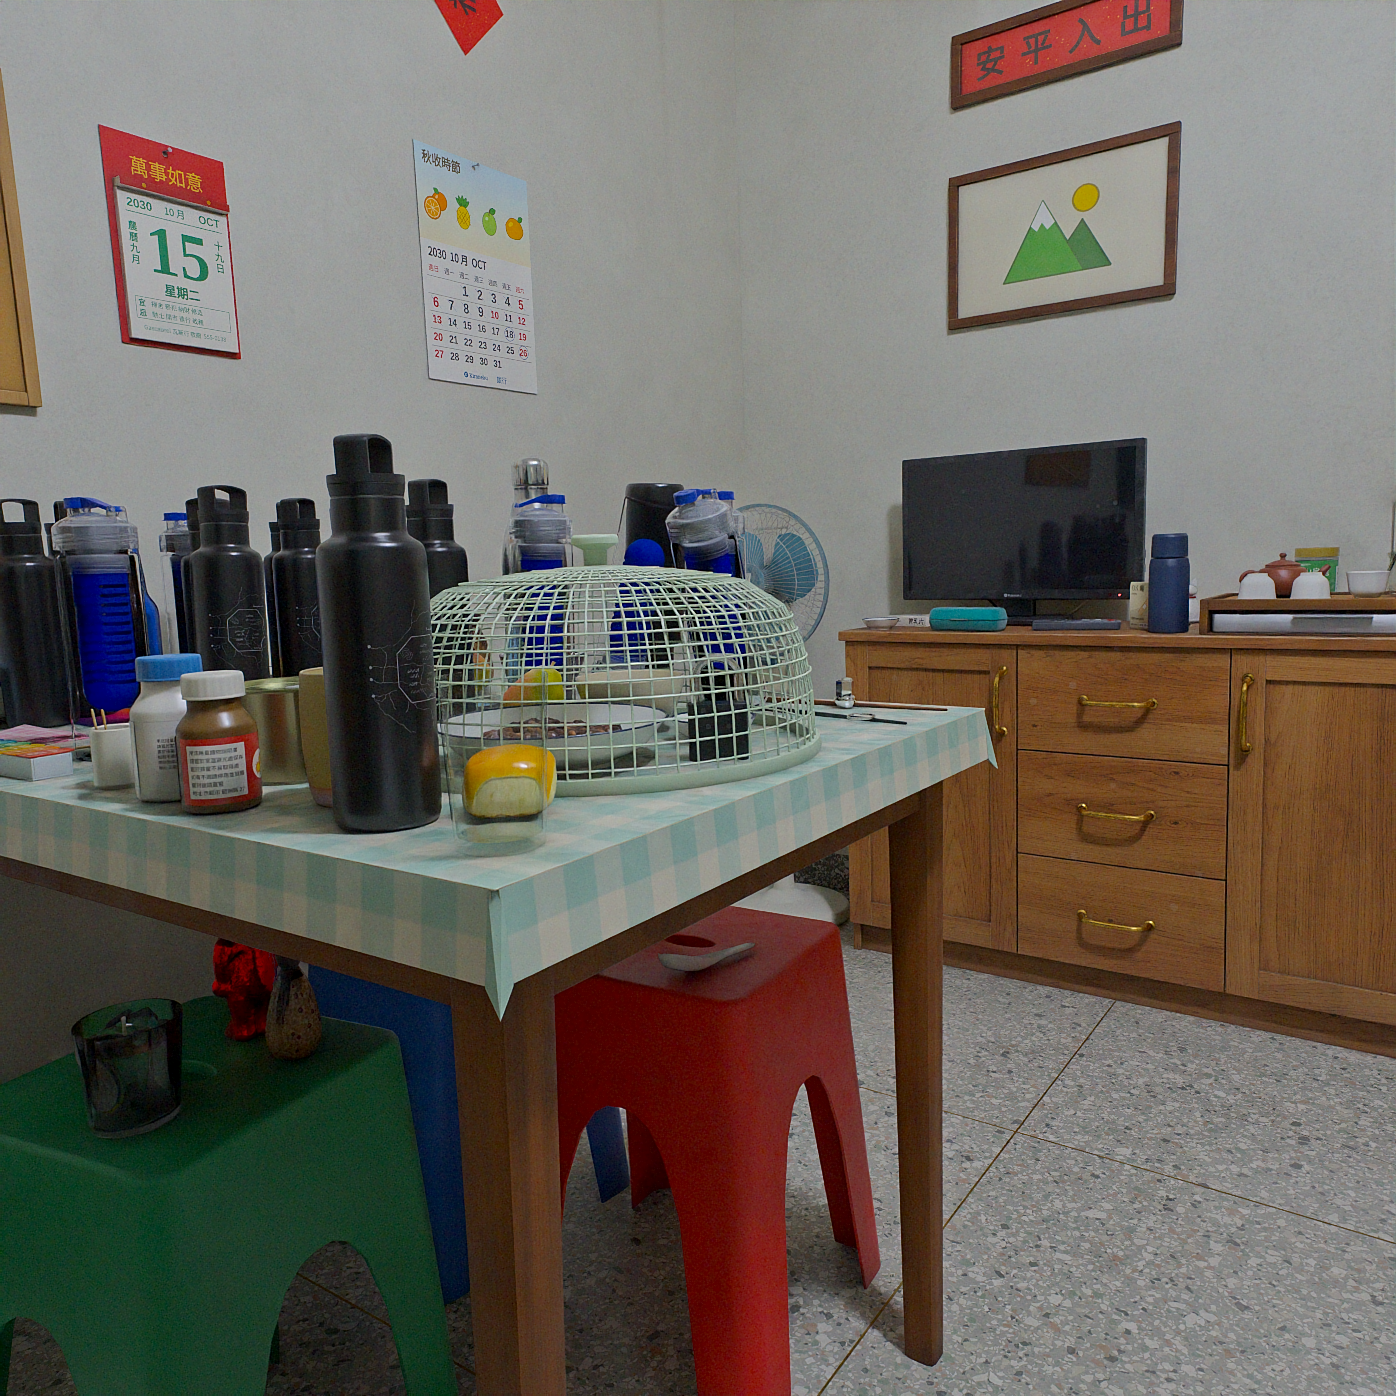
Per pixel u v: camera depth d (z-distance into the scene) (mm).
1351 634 1927
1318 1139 1729
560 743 881
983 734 1215
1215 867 2084
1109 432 2491
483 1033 677
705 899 857
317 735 814
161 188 1665
